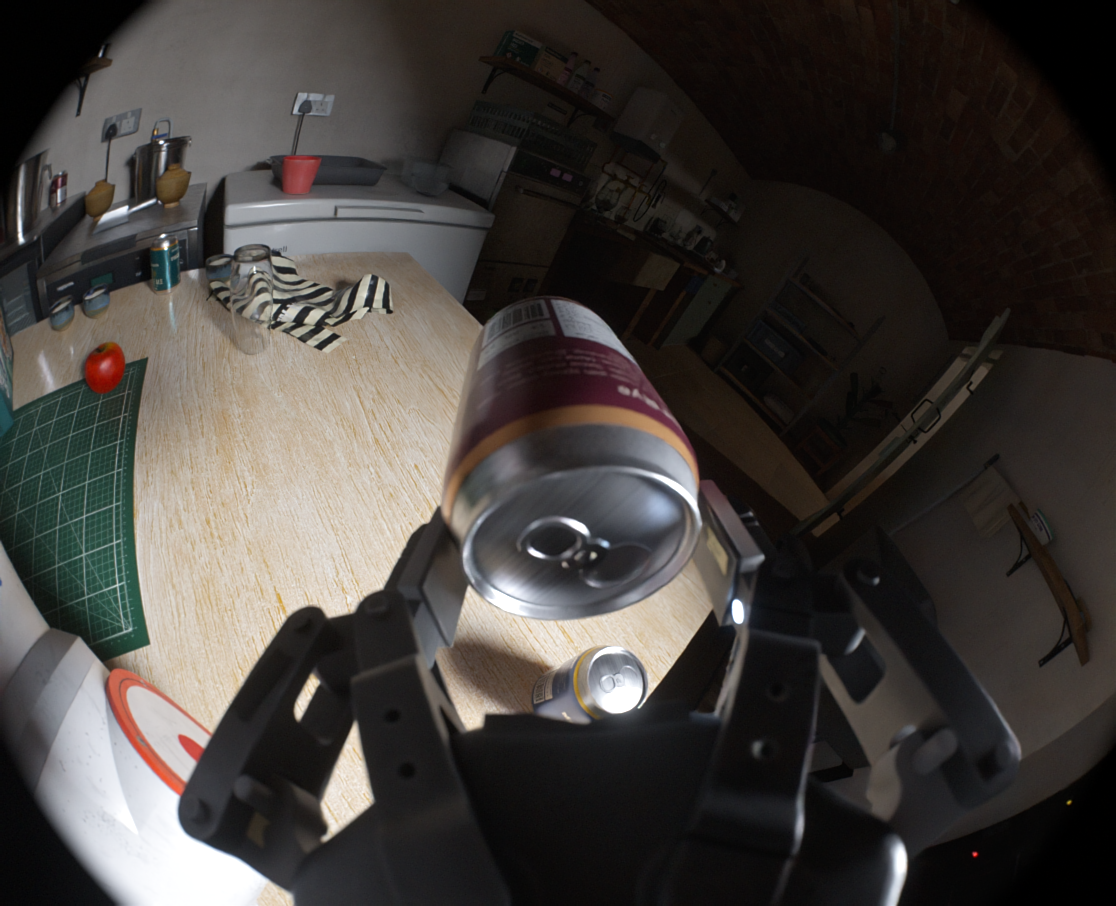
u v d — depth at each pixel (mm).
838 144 1473
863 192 1906
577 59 1118
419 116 1027
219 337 411
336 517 350
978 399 1228
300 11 331
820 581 65
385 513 381
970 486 899
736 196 2804
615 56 1174
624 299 2678
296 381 436
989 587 583
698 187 2581
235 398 369
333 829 161
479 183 1143
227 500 294
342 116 826
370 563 337
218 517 278
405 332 615
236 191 539
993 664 402
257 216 554
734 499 98
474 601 362
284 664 52
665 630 433
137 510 221
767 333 3167
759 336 3236
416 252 986
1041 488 513
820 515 1596
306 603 280
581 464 65
